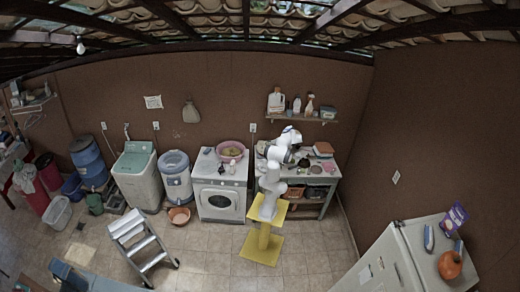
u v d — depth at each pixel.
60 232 2.146
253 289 1.983
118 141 2.663
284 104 2.269
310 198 2.567
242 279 2.079
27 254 1.632
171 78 2.186
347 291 1.321
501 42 0.473
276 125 2.545
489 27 0.366
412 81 1.480
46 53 1.329
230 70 2.156
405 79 1.577
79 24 0.862
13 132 2.485
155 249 2.284
